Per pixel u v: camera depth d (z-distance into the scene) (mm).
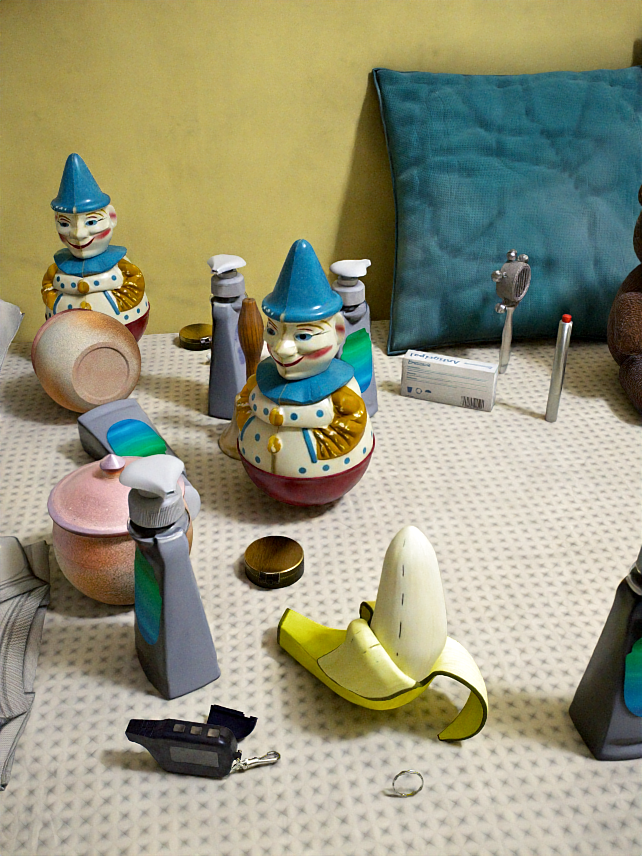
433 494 791
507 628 639
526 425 898
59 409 938
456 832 493
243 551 721
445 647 554
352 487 749
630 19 1079
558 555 712
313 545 727
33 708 577
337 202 1155
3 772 517
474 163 1020
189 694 586
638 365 905
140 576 565
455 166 1015
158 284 1183
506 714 569
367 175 1141
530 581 684
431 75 1052
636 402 891
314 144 1111
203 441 876
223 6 1013
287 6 1021
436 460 841
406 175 1036
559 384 879
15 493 799
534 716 567
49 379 871
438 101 1034
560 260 1021
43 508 777
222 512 769
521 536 735
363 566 702
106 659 615
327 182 1139
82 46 1016
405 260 1030
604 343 1073
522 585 680
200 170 1109
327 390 694
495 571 695
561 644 624
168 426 904
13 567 680
